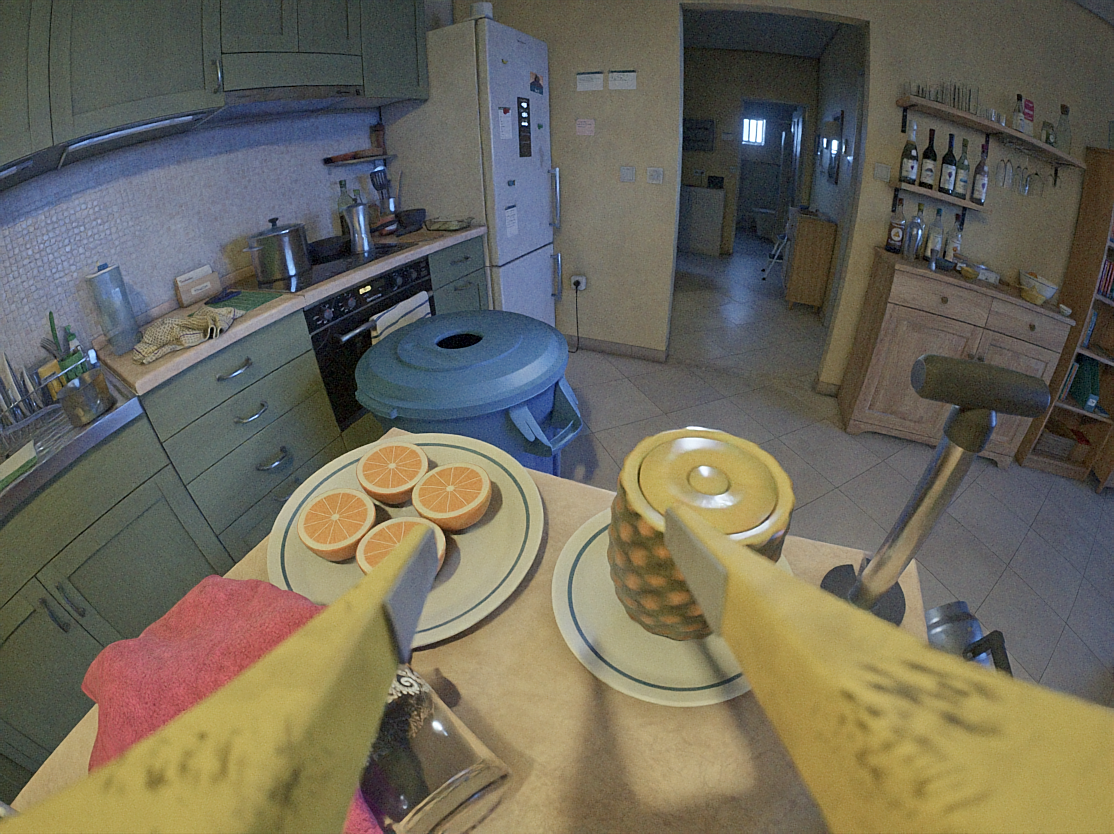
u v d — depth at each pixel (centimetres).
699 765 20.7
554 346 113.7
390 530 33.8
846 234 271.5
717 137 454.4
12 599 38.3
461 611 30.2
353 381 138.4
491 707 25.0
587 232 240.2
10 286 58.2
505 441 103.2
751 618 5.4
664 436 29.2
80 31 37.5
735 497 23.9
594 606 31.3
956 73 110.7
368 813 13.1
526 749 22.5
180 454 84.1
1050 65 74.9
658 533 22.3
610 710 24.7
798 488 163.5
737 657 5.8
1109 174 71.1
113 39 47.5
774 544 21.9
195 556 89.9
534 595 33.2
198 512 90.1
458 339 143.8
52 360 68.5
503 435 101.9
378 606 6.1
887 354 166.5
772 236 608.2
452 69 154.1
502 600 30.3
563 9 175.8
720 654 26.9
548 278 246.6
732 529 21.8
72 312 81.1
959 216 139.5
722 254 518.5
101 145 67.6
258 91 95.4
